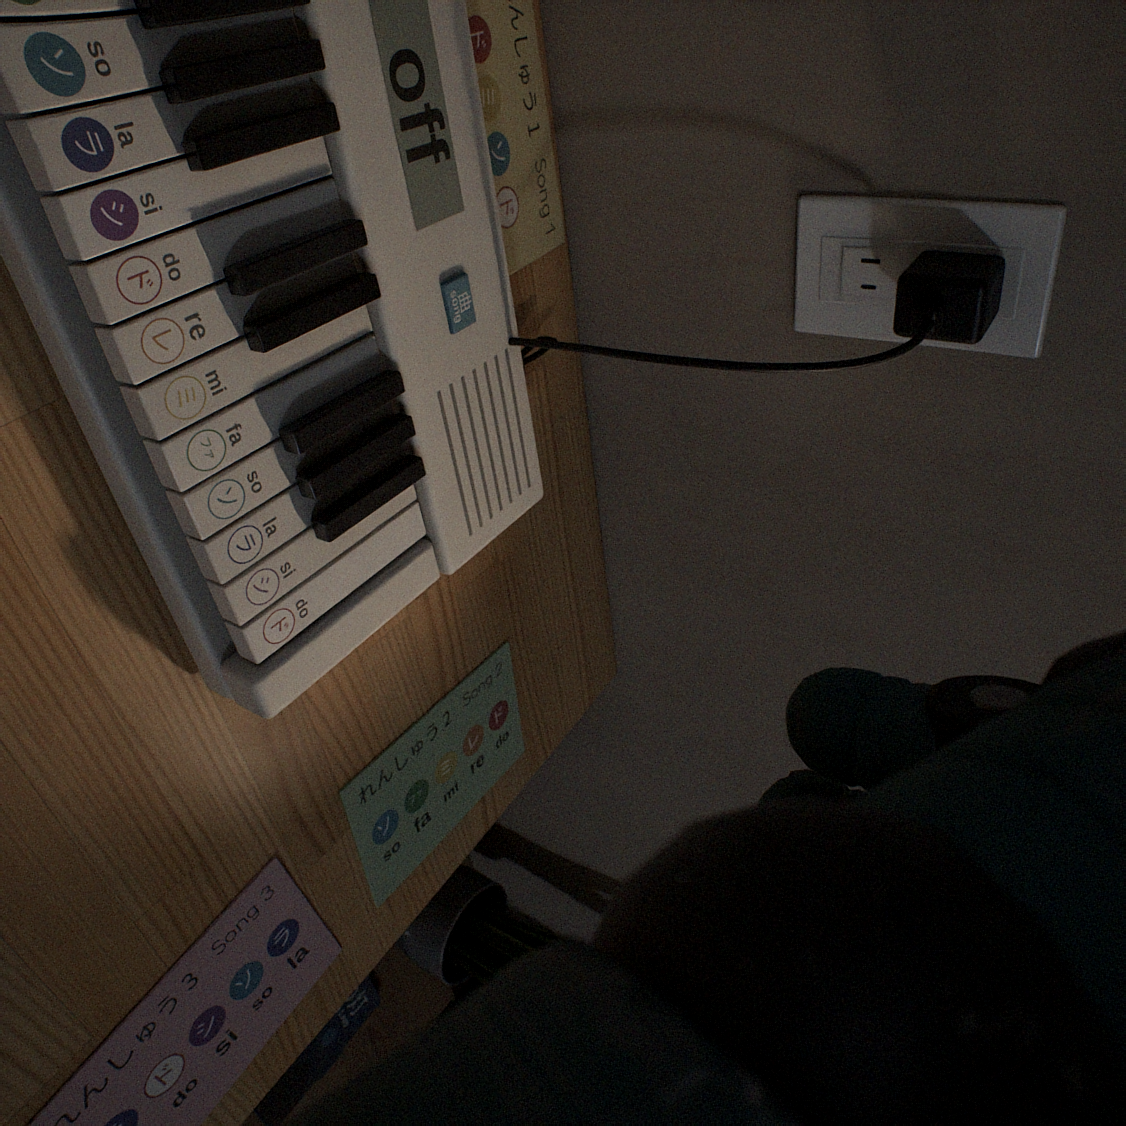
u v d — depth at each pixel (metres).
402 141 0.316
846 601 0.532
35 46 0.216
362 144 0.302
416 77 0.314
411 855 0.515
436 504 0.382
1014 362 0.399
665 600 0.625
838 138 0.390
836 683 0.096
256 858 0.411
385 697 0.463
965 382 0.417
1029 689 0.089
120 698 0.330
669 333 0.499
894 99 0.368
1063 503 0.421
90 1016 0.351
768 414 0.491
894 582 0.504
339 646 0.358
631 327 0.512
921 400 0.435
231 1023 0.420
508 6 0.410
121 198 0.243
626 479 0.582
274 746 0.404
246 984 0.423
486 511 0.414
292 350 0.307
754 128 0.409
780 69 0.388
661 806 0.778
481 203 0.360
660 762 0.741
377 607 0.372
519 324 0.482
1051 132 0.341
